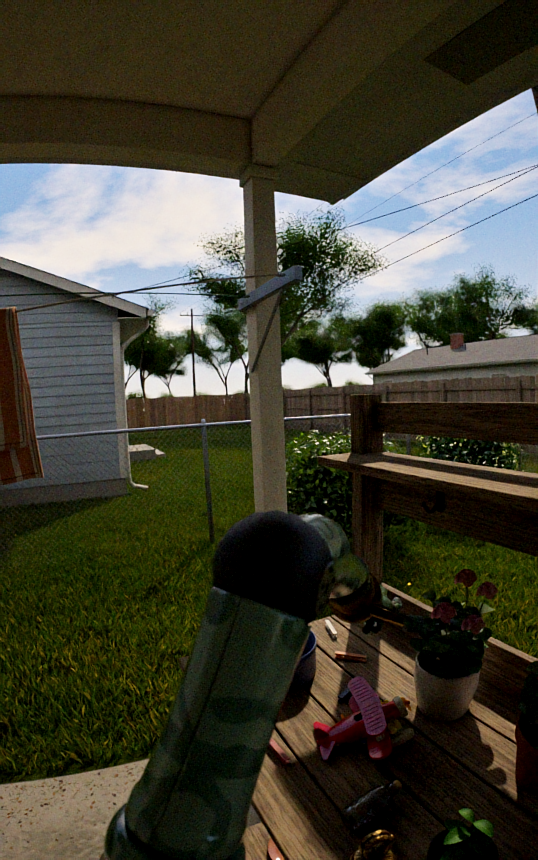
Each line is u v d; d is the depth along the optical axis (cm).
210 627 21.6
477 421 76.4
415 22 67.9
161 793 17.4
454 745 59.2
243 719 19.2
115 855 15.6
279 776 56.7
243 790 18.4
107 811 118.6
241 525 23.9
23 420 85.3
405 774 54.7
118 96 111.3
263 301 142.3
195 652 21.5
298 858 41.3
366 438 103.2
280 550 22.1
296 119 109.9
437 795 49.4
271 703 20.3
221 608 21.7
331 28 85.0
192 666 21.1
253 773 19.1
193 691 20.1
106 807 120.5
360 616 46.9
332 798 51.6
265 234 140.8
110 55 91.3
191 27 85.5
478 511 77.4
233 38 91.7
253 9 80.8
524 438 67.2
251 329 146.1
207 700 19.5
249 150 135.4
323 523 28.9
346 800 50.9
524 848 36.5
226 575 22.5
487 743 58.0
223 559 22.9
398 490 98.6
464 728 62.8
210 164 134.4
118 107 113.4
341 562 27.8
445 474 71.8
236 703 19.4
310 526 24.3
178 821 16.5
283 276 114.2
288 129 115.3
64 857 94.7
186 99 118.6
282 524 23.3
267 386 145.2
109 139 113.8
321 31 88.9
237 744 18.8
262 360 143.7
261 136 127.3
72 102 106.4
